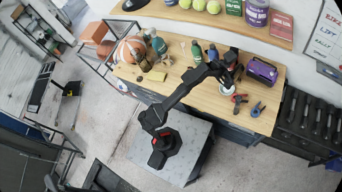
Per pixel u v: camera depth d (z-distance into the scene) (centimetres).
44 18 241.0
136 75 124.2
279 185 132.3
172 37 129.4
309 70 81.7
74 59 310.4
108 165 198.1
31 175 136.9
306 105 89.2
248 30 63.2
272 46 88.2
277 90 89.6
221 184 154.3
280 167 140.1
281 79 91.2
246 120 89.4
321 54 63.2
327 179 107.6
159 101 137.1
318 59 67.7
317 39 58.1
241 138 135.1
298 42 71.4
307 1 46.7
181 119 116.3
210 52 93.9
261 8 52.2
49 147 151.6
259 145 158.1
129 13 91.3
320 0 40.4
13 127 138.0
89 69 279.9
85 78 273.9
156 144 105.6
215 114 96.5
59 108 259.1
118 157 199.0
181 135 111.8
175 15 78.5
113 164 196.9
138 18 134.5
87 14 382.0
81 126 235.4
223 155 166.4
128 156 116.1
